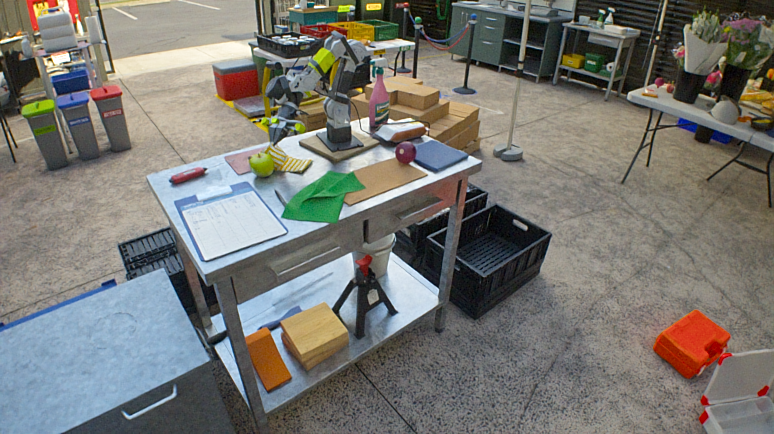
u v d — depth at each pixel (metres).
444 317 1.893
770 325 1.975
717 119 2.550
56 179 3.077
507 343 1.899
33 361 0.994
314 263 1.129
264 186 1.255
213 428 1.189
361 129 1.598
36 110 2.931
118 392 0.949
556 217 2.831
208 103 4.647
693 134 4.429
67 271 2.185
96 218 2.638
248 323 1.668
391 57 6.882
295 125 1.314
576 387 1.699
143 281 1.288
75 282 2.115
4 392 0.901
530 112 4.715
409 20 8.600
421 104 3.101
